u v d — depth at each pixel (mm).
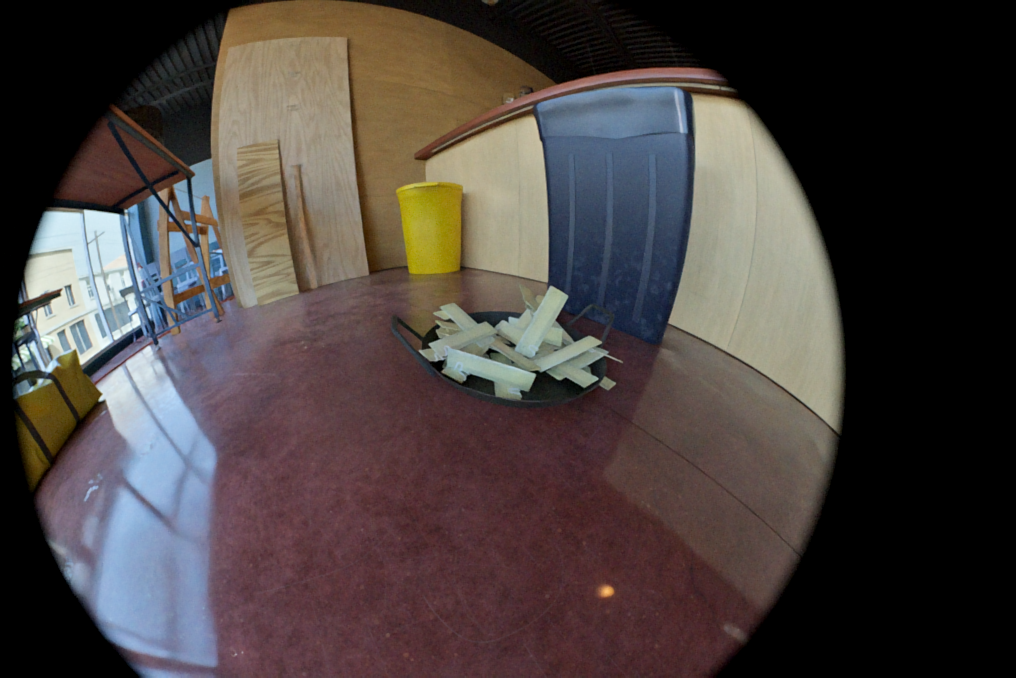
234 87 497
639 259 452
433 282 1249
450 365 420
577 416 320
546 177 567
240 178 932
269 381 469
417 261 1512
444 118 1450
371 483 256
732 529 90
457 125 1537
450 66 1097
